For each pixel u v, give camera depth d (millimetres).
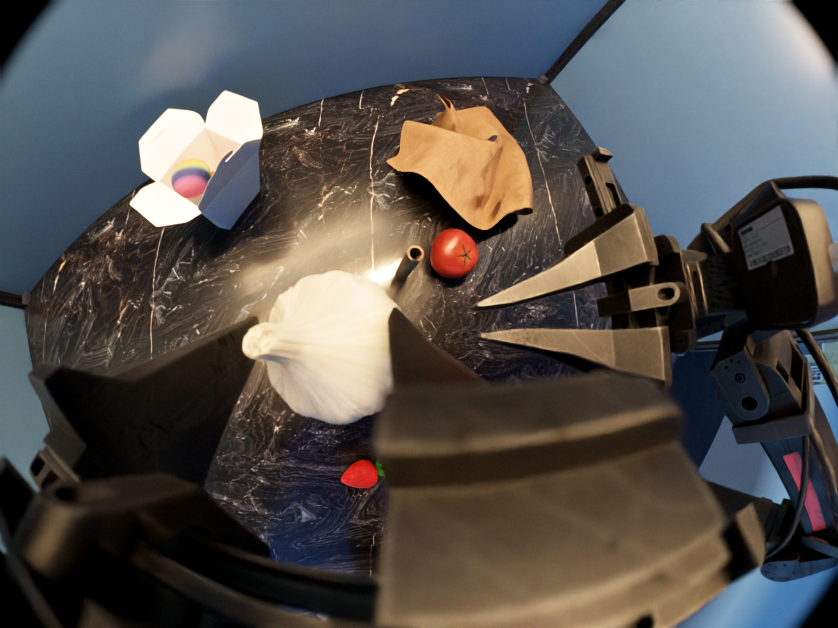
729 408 113
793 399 60
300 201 340
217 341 76
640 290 101
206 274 299
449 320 376
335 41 256
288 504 295
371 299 98
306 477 307
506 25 310
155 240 279
